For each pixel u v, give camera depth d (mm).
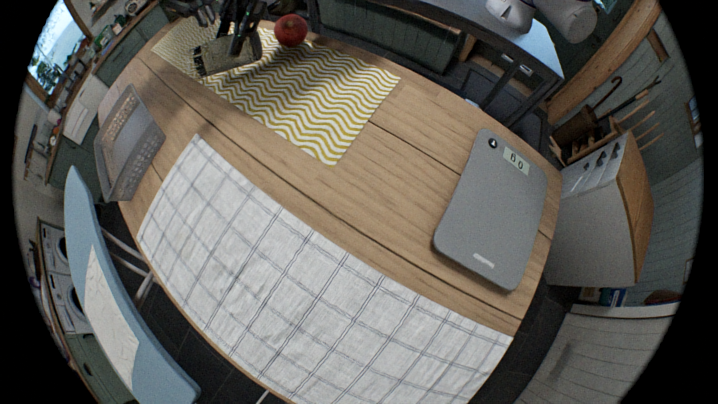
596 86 788
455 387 187
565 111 1185
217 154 304
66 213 212
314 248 262
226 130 319
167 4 180
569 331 705
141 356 145
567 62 1021
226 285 239
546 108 1473
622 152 484
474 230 253
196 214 270
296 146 309
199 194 281
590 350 397
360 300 240
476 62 1596
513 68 839
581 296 860
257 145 310
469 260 240
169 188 282
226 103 339
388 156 305
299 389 189
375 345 219
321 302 239
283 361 206
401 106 335
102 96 730
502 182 276
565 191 816
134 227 254
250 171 296
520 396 625
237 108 334
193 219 267
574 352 521
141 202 272
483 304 234
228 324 219
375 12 1275
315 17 1161
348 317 232
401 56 1561
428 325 227
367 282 248
